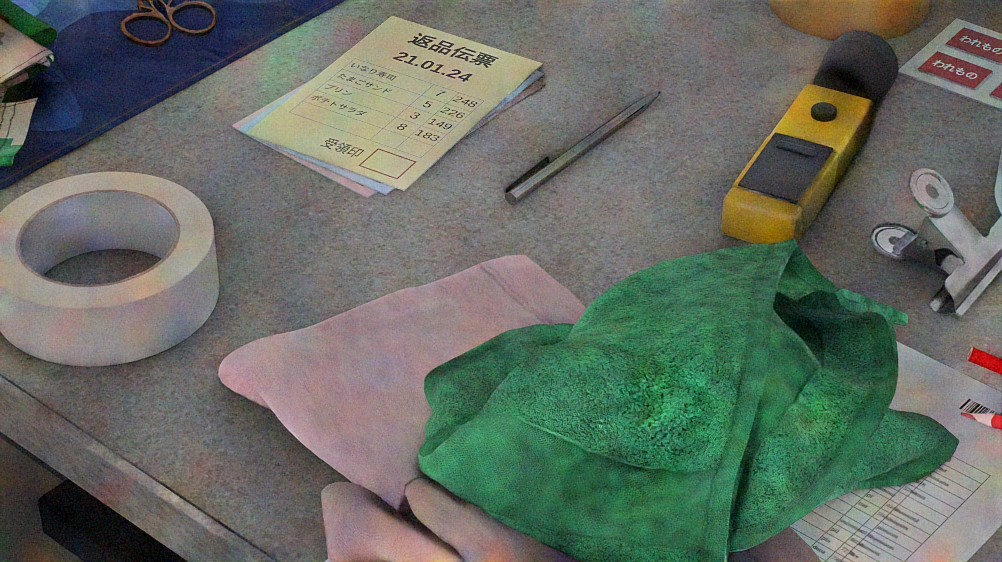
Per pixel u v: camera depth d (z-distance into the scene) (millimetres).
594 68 1229
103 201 1072
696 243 1095
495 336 1002
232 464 962
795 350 960
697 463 910
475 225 1107
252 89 1211
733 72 1226
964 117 1189
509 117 1188
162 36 1254
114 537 1022
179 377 1010
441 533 886
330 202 1123
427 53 1236
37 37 1244
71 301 998
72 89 1208
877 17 1242
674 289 1000
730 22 1270
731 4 1287
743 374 928
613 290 1007
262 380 979
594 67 1230
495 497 901
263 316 1047
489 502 903
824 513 936
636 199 1126
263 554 917
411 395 978
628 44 1250
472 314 1037
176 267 1019
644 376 930
